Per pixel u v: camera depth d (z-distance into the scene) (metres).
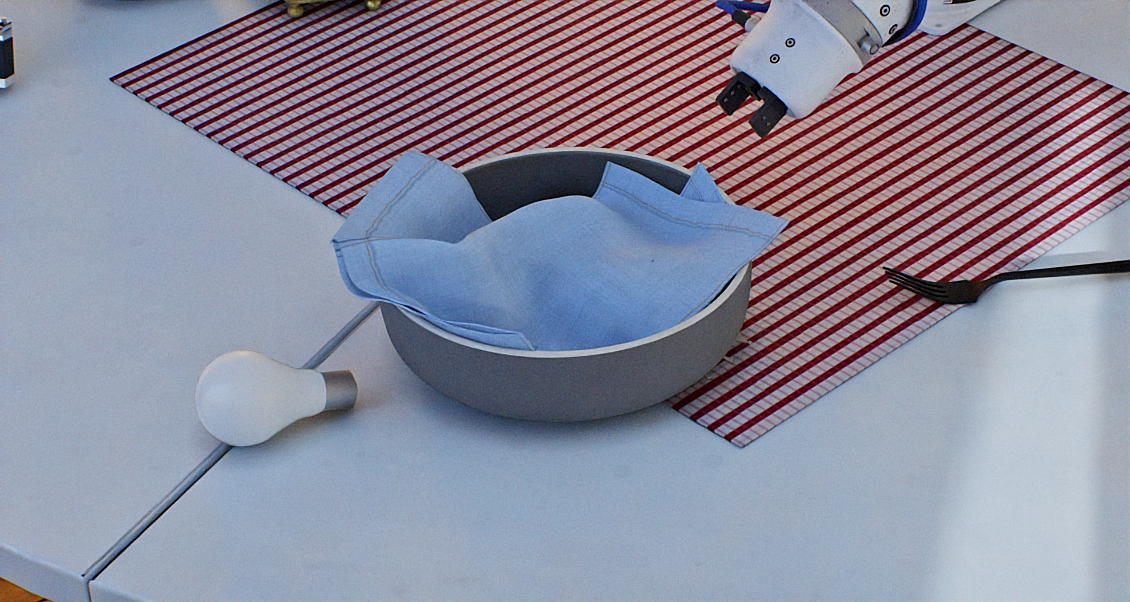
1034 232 1.878
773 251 1.874
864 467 1.680
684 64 2.085
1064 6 2.137
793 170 1.957
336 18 2.164
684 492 1.667
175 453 1.719
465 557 1.626
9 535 1.660
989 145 1.973
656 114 2.027
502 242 1.774
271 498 1.679
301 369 1.727
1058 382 1.742
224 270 1.885
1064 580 1.588
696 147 1.987
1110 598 1.573
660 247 1.792
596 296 1.757
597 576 1.607
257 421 1.690
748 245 1.748
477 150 1.996
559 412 1.695
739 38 2.114
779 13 1.845
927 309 1.809
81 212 1.952
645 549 1.625
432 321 1.694
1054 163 1.949
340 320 1.830
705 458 1.694
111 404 1.764
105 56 2.134
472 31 2.140
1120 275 1.836
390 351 1.799
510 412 1.703
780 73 1.824
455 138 2.011
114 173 1.993
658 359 1.685
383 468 1.699
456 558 1.626
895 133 1.992
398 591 1.604
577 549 1.628
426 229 1.814
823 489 1.664
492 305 1.739
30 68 2.123
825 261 1.861
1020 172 1.941
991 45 2.088
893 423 1.715
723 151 1.981
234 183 1.975
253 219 1.935
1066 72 2.051
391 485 1.685
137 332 1.828
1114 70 2.055
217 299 1.856
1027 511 1.640
